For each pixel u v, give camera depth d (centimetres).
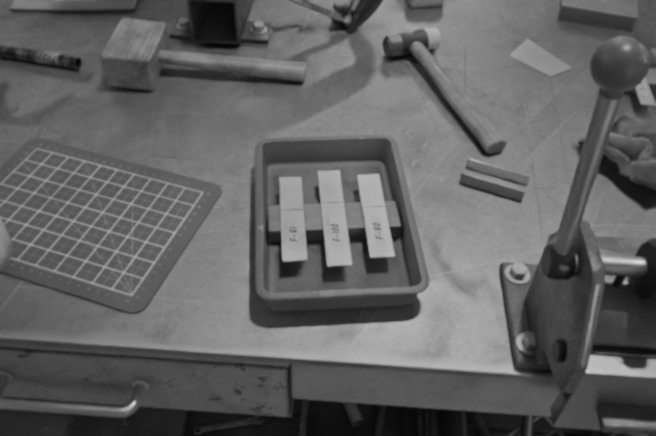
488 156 92.3
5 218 81.5
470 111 95.3
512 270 74.9
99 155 90.1
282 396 75.6
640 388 60.0
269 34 112.3
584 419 64.7
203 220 82.2
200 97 100.5
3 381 75.1
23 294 73.8
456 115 98.7
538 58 110.0
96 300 73.1
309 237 79.1
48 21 115.1
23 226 80.6
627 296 59.4
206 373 73.0
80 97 99.8
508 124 97.5
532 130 96.6
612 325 59.2
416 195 86.4
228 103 99.6
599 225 83.3
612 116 48.9
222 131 94.9
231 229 81.5
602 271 54.1
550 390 71.2
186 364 72.0
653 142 93.2
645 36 116.0
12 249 77.7
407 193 80.8
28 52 104.7
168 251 78.3
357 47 111.4
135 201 84.1
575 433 131.1
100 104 98.7
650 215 84.8
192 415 132.0
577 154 93.0
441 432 130.1
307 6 110.7
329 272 76.6
